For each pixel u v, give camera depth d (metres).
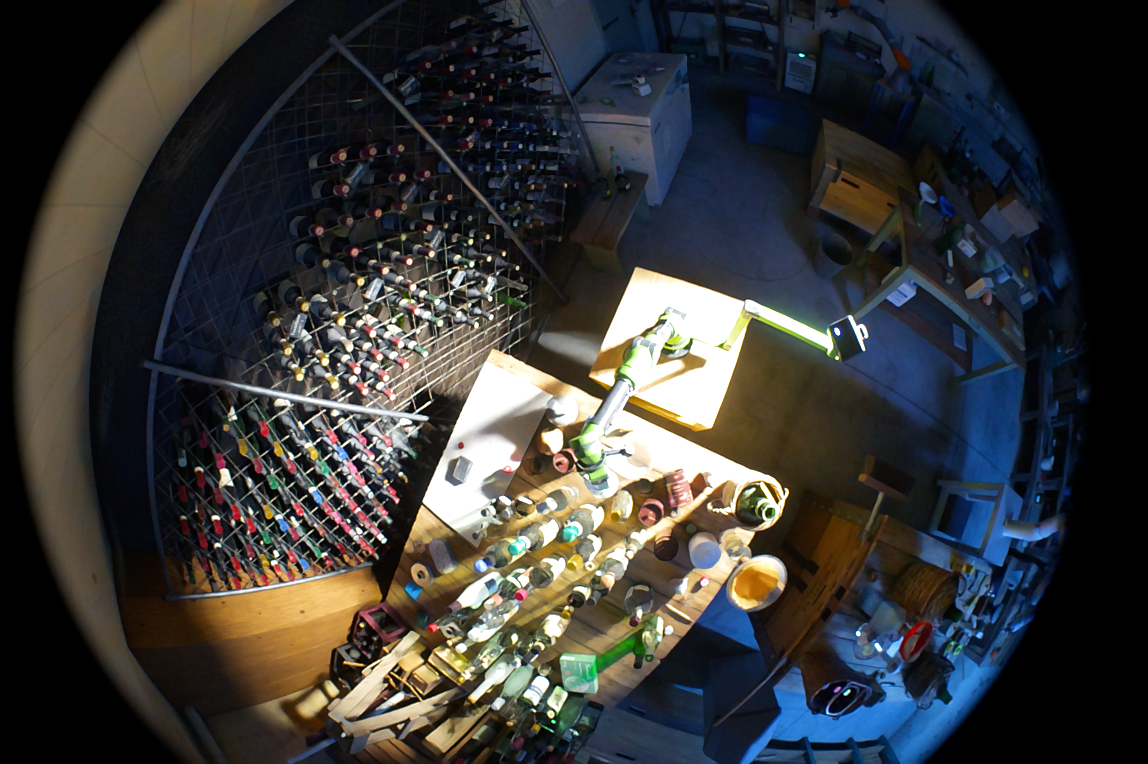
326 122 0.658
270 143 0.536
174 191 0.332
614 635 0.867
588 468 0.694
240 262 0.644
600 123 1.482
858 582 0.574
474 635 0.752
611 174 1.768
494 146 1.079
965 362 0.791
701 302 1.214
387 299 1.037
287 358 0.787
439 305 1.312
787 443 1.487
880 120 1.146
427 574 1.155
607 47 1.573
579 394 1.118
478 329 1.917
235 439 0.639
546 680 0.865
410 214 1.172
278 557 0.893
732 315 1.155
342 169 0.793
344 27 0.458
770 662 0.704
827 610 0.629
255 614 0.632
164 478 0.485
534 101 1.208
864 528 0.652
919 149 0.670
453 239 1.198
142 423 0.414
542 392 1.164
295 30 0.328
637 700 1.139
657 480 0.960
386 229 1.077
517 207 1.307
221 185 0.374
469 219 1.119
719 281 1.829
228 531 0.692
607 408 0.680
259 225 0.652
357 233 0.980
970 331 0.773
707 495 0.906
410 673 0.926
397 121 0.879
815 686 0.380
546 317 2.107
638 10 1.541
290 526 0.890
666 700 1.152
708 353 1.165
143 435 0.418
